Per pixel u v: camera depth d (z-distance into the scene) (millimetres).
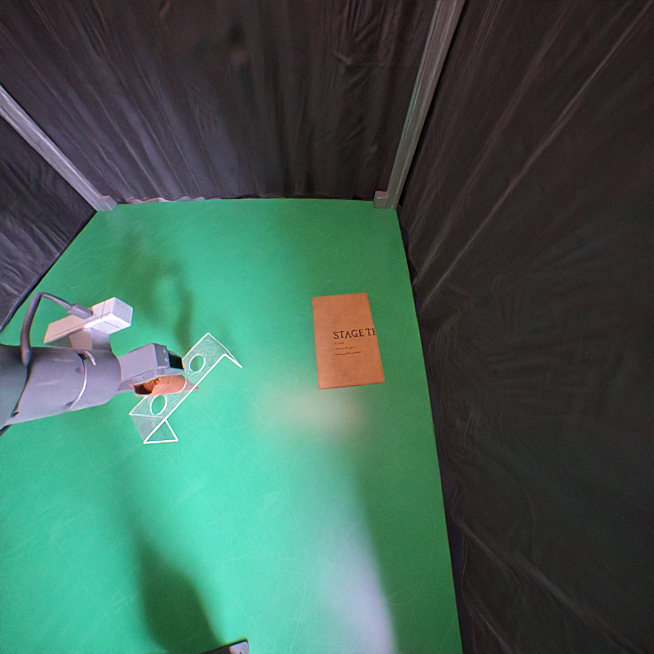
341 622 254
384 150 537
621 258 133
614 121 134
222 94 456
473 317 290
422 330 1353
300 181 632
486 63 259
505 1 222
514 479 208
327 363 419
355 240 575
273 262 545
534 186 196
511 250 230
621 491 124
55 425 372
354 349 430
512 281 222
